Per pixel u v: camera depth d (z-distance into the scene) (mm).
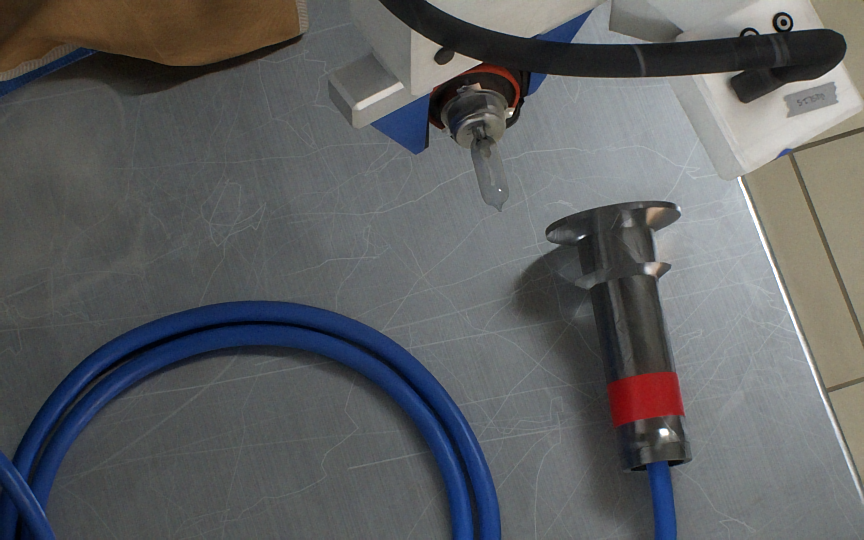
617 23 635
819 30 558
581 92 995
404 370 953
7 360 964
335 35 1004
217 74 999
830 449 948
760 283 969
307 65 1000
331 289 971
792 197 1881
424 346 963
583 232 941
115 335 966
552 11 734
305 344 957
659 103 993
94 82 999
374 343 956
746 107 598
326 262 974
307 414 956
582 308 967
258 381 960
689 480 946
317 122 992
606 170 984
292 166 987
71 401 954
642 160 985
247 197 983
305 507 944
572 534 940
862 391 1834
